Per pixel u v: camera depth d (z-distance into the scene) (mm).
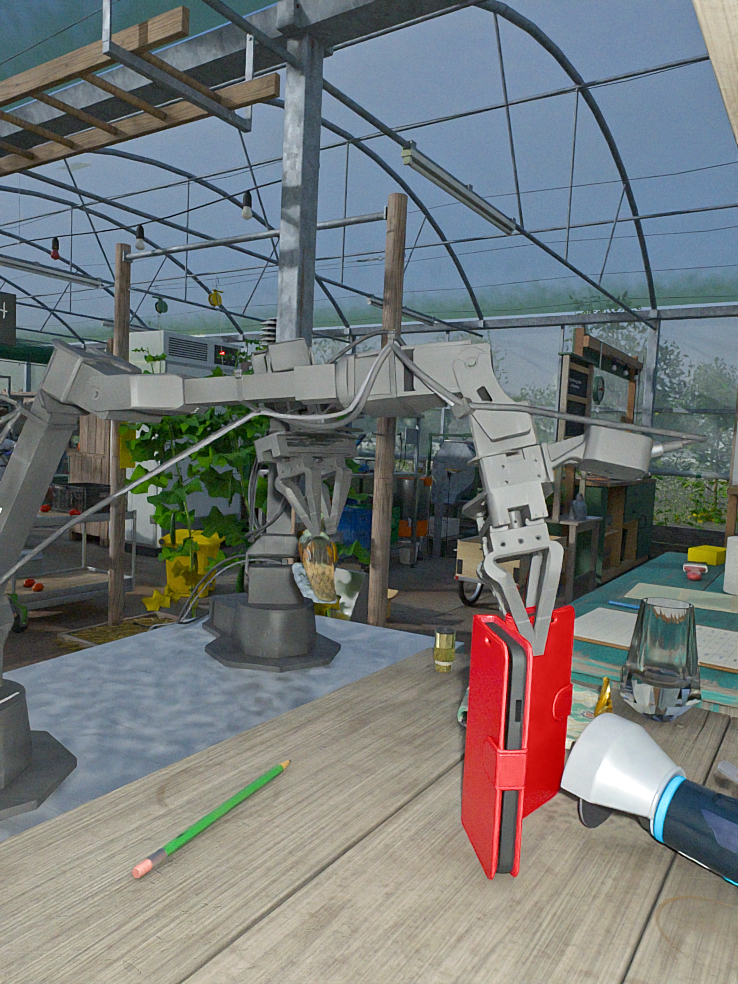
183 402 577
